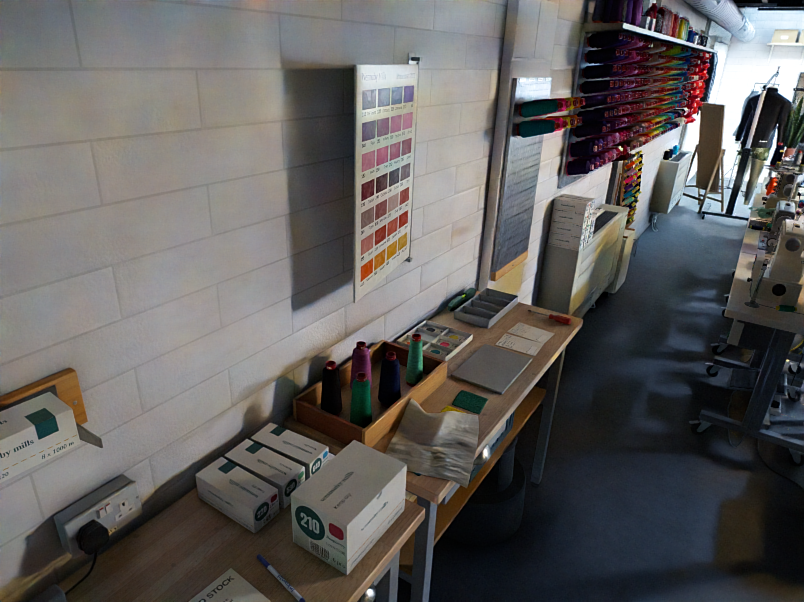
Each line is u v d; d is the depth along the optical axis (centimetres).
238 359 133.7
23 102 81.6
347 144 147.7
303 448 133.7
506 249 252.4
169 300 112.7
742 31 709.1
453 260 222.8
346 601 104.2
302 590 106.0
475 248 238.7
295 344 150.8
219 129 112.3
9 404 88.5
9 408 84.9
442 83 180.8
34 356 92.5
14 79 79.9
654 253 575.9
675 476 264.1
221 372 130.2
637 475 263.8
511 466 223.4
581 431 293.9
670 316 432.6
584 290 355.0
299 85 127.7
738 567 216.8
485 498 218.3
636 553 221.6
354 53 140.9
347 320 169.2
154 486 121.7
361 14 139.3
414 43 161.8
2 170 81.6
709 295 475.3
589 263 348.1
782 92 901.8
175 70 101.0
